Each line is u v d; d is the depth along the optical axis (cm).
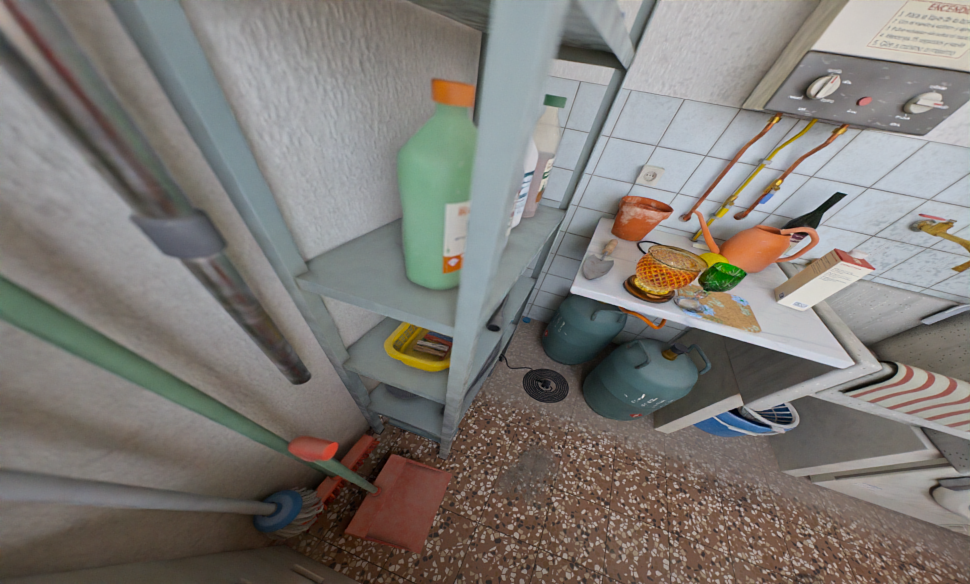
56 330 19.9
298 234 41.8
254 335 36.1
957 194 79.5
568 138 99.3
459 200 31.6
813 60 57.0
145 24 20.0
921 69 53.8
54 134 20.4
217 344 38.5
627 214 92.2
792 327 70.6
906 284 99.5
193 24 23.8
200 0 23.5
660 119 87.7
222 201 31.4
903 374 61.7
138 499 30.5
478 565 85.3
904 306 100.1
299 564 71.4
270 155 33.6
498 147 18.6
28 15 13.6
